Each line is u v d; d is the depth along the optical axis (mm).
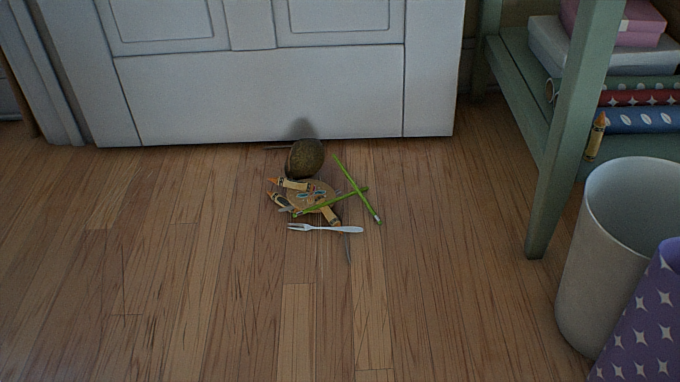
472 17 1197
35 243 963
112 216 1013
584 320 718
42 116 1142
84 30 970
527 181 1056
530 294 850
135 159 1147
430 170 1089
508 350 775
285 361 773
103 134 1136
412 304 844
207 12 959
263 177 1088
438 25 979
